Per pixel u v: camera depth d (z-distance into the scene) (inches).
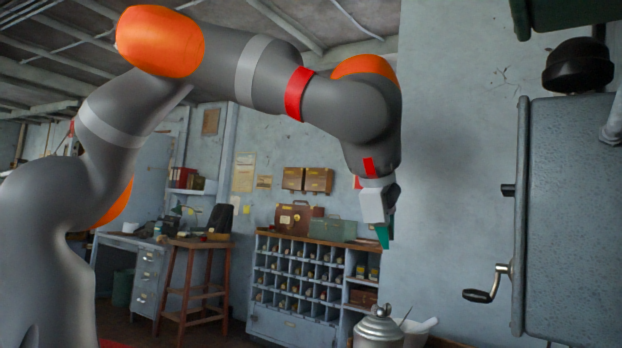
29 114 230.21
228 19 95.85
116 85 28.59
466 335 35.53
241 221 154.83
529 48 36.39
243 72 24.61
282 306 120.06
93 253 156.38
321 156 137.92
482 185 36.82
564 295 15.96
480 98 38.20
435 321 29.03
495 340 34.16
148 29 24.10
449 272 37.25
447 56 40.79
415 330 29.60
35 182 28.84
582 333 15.46
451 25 41.08
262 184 151.57
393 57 97.41
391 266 40.61
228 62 24.72
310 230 120.61
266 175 151.13
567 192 16.46
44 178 29.18
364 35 97.61
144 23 24.14
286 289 123.16
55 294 29.30
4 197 28.52
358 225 125.42
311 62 109.22
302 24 94.89
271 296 128.29
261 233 127.87
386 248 27.40
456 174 38.35
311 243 121.37
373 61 23.93
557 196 16.64
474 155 37.67
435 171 39.59
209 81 25.48
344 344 108.97
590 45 16.28
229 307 149.94
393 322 25.07
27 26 112.37
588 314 15.45
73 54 131.83
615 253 15.28
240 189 157.71
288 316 117.55
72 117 247.55
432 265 38.26
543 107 17.49
